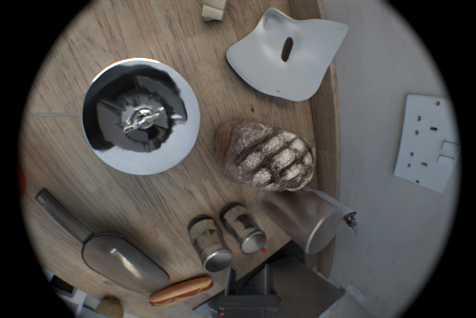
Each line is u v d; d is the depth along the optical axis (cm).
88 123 11.7
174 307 35.0
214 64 21.5
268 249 43.7
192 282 32.0
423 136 17.0
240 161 18.7
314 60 23.8
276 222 30.3
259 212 36.3
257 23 21.8
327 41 21.5
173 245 28.5
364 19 16.5
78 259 20.5
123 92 12.5
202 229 25.3
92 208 19.8
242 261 40.1
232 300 26.4
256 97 26.3
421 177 19.5
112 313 22.2
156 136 15.3
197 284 31.9
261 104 27.2
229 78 23.2
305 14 21.5
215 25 19.4
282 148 20.2
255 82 22.9
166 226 26.5
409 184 22.6
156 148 15.6
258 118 27.9
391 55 16.4
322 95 28.5
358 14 16.6
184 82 14.4
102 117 12.3
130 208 22.6
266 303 23.8
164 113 14.9
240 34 21.4
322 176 40.8
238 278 42.4
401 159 21.6
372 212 33.2
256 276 44.1
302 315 29.7
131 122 13.9
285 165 21.0
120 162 14.1
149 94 13.7
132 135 14.2
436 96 13.7
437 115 14.2
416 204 22.5
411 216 24.2
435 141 15.7
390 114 20.9
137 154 14.8
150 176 22.6
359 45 19.4
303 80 24.1
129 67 11.9
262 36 22.2
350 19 18.0
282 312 32.4
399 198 25.5
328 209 23.7
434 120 14.8
